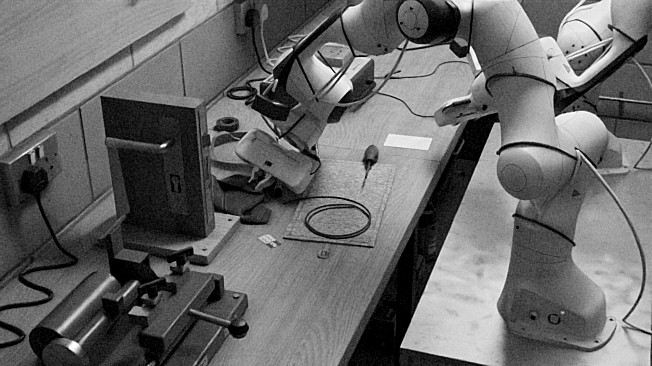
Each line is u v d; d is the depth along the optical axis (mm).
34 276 1678
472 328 1665
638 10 1801
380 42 1692
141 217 1783
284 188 1983
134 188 1755
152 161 1709
